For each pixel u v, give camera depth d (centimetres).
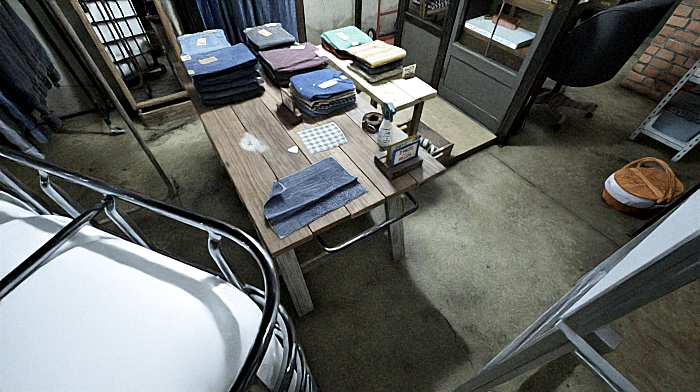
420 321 152.2
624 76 313.0
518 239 183.9
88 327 38.8
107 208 52.6
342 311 155.3
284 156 124.6
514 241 183.0
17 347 37.3
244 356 43.2
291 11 259.7
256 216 104.6
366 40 189.7
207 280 47.8
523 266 172.1
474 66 234.0
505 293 161.8
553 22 176.7
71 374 35.4
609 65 215.1
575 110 273.0
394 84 169.1
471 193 208.0
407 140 114.0
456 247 180.1
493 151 236.5
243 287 58.6
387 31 369.1
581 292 139.0
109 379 35.1
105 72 258.3
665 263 42.8
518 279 167.0
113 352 36.9
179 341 38.7
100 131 251.7
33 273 44.1
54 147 238.4
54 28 225.4
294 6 256.1
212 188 210.5
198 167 224.1
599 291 53.7
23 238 48.4
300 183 114.6
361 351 143.1
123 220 54.9
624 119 264.2
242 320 45.2
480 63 228.6
